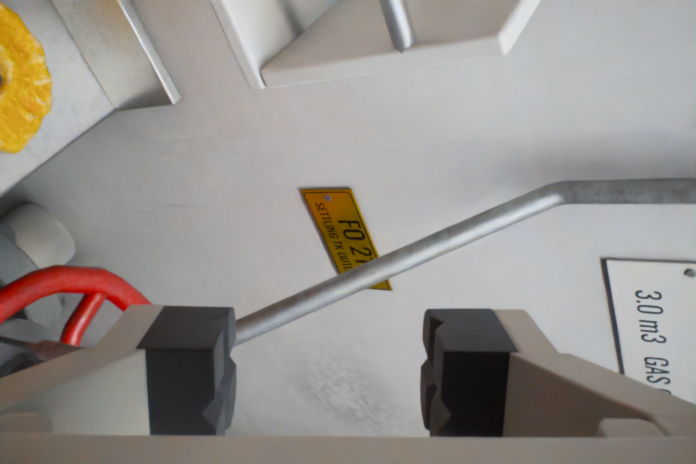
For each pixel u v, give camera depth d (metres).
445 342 0.082
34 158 0.336
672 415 0.063
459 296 0.358
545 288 0.325
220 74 0.332
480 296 0.350
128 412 0.077
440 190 0.315
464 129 0.286
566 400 0.072
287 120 0.331
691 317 0.294
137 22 0.330
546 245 0.307
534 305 0.336
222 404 0.087
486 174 0.296
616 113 0.250
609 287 0.307
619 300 0.306
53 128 0.345
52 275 0.328
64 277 0.333
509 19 0.143
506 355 0.080
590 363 0.076
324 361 0.469
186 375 0.079
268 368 0.514
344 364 0.459
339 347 0.448
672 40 0.224
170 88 0.348
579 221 0.290
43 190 0.493
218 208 0.407
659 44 0.227
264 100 0.330
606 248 0.293
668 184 0.244
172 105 0.364
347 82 0.298
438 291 0.363
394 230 0.348
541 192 0.267
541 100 0.261
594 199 0.259
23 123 0.321
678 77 0.231
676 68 0.229
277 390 0.531
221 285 0.465
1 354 0.361
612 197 0.255
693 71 0.227
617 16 0.227
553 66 0.250
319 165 0.342
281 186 0.366
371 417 0.489
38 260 0.496
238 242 0.421
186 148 0.383
